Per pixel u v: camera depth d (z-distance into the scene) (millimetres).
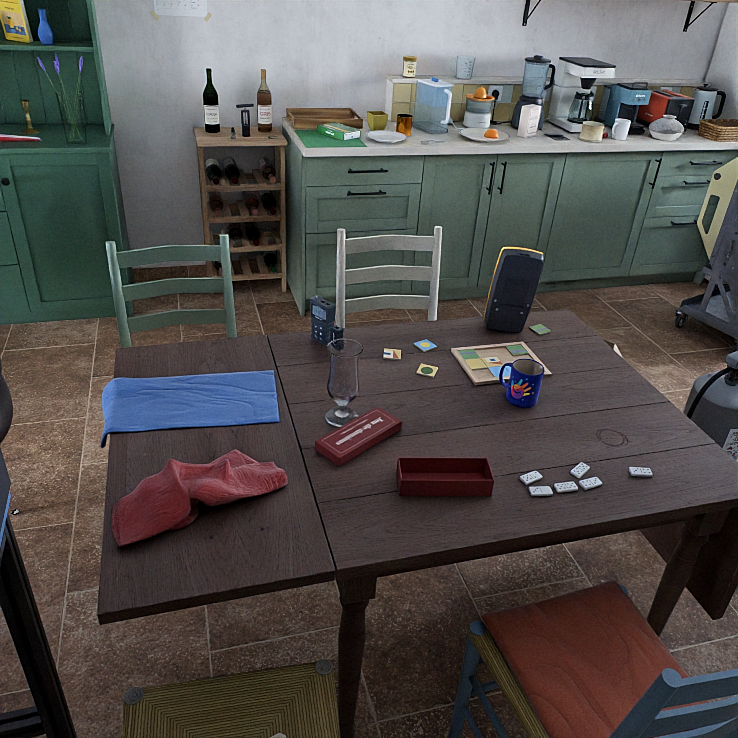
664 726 1065
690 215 4025
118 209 3295
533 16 3735
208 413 1643
